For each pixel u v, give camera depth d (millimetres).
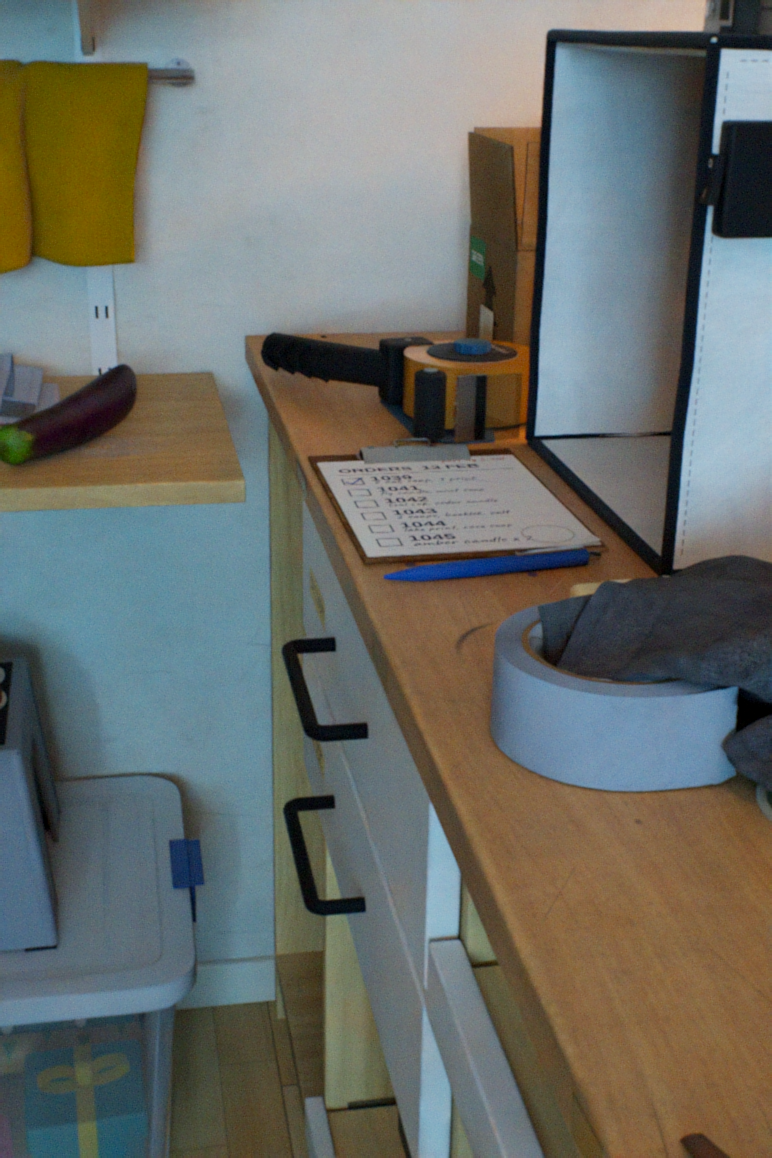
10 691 1418
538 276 1079
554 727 619
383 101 1465
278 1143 1585
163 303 1498
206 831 1728
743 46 751
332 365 1246
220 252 1490
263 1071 1693
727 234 770
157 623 1623
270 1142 1586
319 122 1462
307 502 1050
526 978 506
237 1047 1732
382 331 1549
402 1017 783
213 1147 1578
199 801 1712
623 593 686
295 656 944
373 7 1432
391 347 1210
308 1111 1301
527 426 1122
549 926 526
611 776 616
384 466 1054
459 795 615
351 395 1268
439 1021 683
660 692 607
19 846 1328
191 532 1592
